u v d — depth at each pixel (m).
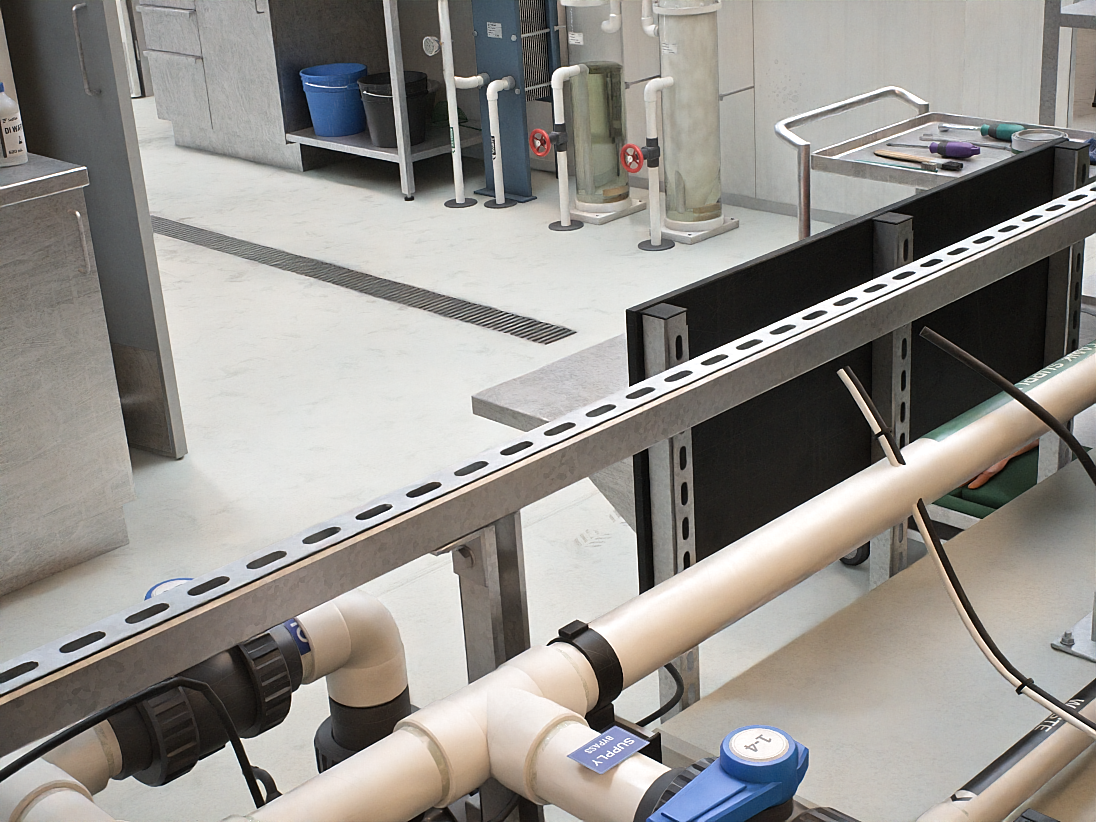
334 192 6.712
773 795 1.030
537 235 5.945
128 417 4.292
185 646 1.139
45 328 3.470
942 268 1.722
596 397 2.321
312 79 6.742
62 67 3.962
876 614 2.408
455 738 1.198
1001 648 2.299
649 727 2.982
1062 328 2.774
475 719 1.216
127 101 3.915
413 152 6.486
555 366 2.445
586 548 3.650
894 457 1.571
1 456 3.466
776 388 2.298
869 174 3.099
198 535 3.840
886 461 1.580
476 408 2.360
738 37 5.878
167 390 4.175
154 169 7.299
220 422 4.481
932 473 1.584
